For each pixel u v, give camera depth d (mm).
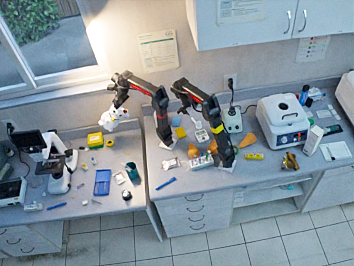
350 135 1786
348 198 2222
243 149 1800
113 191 1832
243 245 2287
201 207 1917
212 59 1775
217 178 1691
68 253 2361
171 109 2031
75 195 1835
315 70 1950
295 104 1751
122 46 1620
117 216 2546
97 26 1503
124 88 1675
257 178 1665
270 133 1708
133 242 2385
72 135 2096
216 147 1656
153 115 2046
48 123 1999
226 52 1748
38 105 1860
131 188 1835
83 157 2021
